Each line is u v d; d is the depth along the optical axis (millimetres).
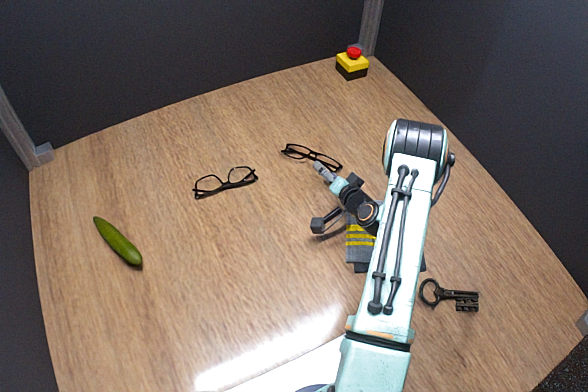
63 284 683
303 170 871
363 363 294
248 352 638
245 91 1021
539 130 705
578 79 572
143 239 753
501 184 866
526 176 783
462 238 786
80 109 844
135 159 872
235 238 765
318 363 615
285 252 753
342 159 895
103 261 719
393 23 998
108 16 709
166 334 646
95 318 650
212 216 792
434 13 844
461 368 628
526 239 790
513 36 670
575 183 661
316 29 1019
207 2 805
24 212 733
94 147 891
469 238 787
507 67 719
